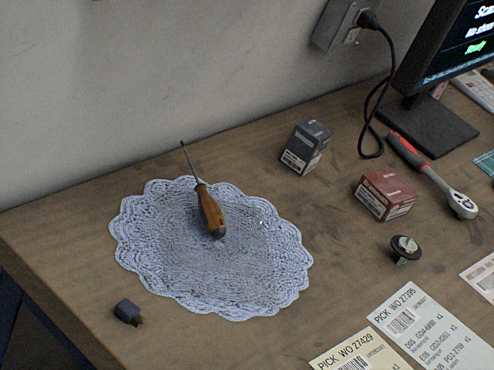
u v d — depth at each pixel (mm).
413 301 1336
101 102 1190
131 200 1271
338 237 1391
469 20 1534
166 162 1376
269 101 1583
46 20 1000
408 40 1904
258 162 1468
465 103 1928
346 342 1214
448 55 1576
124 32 1125
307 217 1401
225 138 1486
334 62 1685
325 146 1482
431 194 1590
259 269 1259
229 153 1457
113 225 1221
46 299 1108
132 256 1185
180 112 1368
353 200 1485
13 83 1029
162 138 1380
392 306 1308
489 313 1384
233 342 1138
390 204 1442
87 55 1099
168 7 1160
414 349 1254
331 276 1311
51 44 1034
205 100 1403
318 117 1651
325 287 1287
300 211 1406
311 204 1432
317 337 1202
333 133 1627
